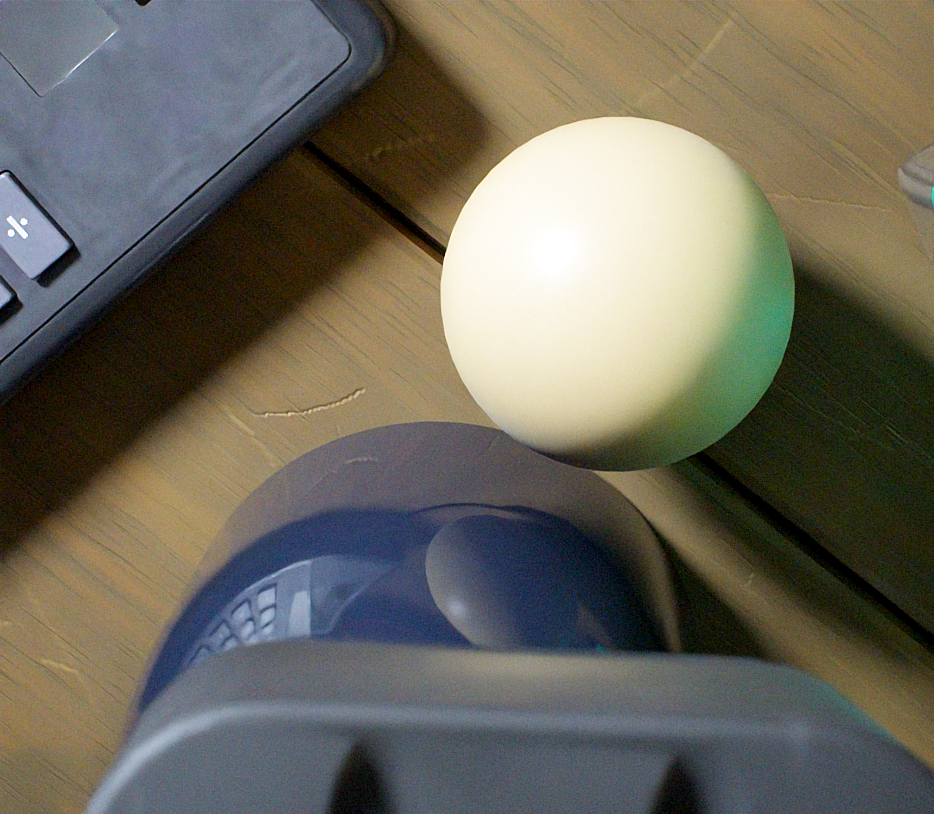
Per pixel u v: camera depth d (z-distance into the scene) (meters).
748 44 0.330
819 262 0.336
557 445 0.294
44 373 0.347
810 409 0.341
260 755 0.123
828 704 0.133
